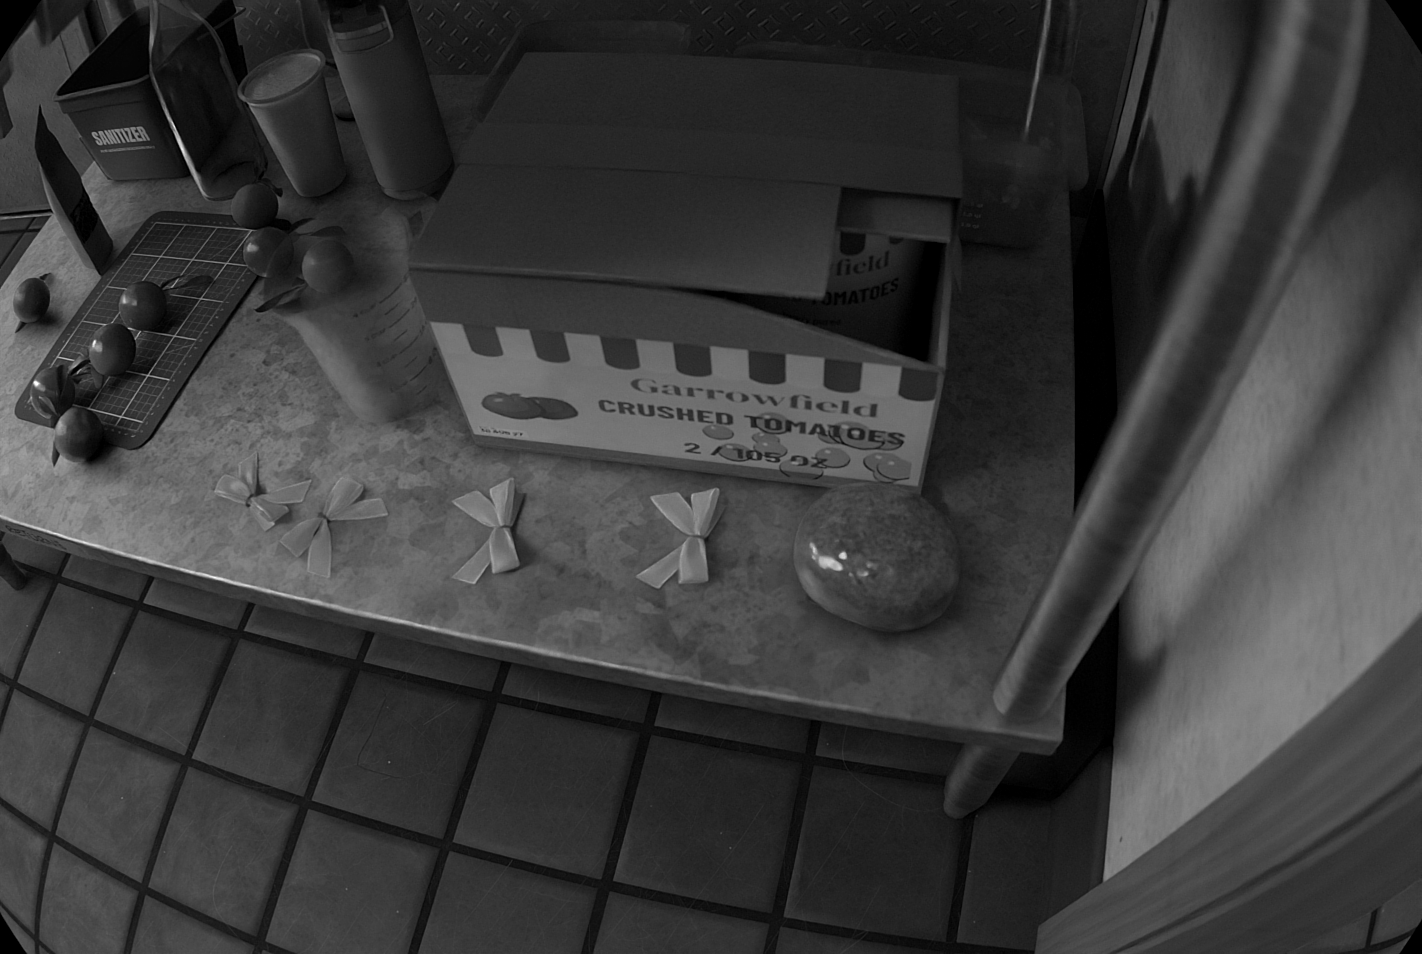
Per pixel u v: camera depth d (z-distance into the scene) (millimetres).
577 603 688
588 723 921
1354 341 393
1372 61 346
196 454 783
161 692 952
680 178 635
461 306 633
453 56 1126
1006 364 788
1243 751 462
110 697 949
